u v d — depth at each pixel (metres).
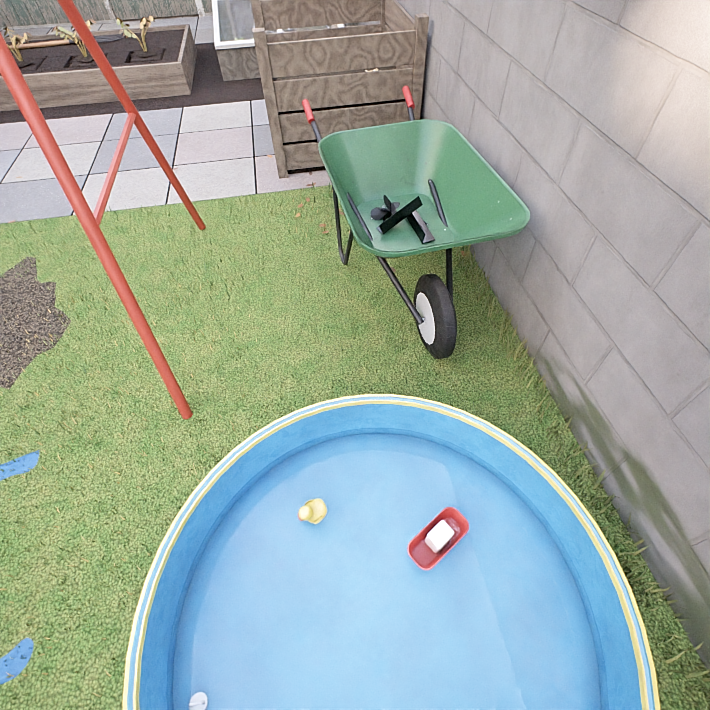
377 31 2.908
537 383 1.667
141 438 1.564
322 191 2.583
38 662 1.156
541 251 1.543
